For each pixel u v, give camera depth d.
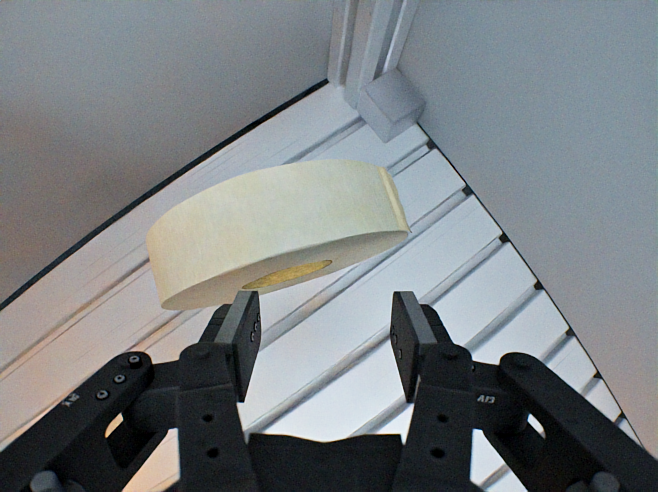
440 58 0.247
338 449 0.069
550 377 0.085
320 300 0.304
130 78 0.190
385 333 0.301
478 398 0.091
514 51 0.190
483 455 0.274
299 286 0.293
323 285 0.294
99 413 0.073
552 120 0.197
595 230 0.214
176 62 0.203
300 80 0.305
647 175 0.160
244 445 0.063
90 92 0.179
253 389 0.277
